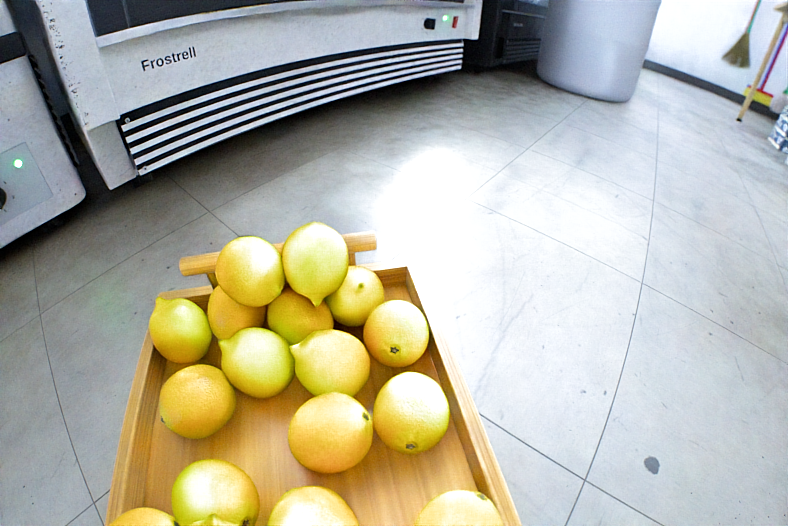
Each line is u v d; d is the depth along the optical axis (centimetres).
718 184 69.5
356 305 30.2
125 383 28.2
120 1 31.1
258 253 26.4
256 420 26.4
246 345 24.9
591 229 50.0
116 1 30.7
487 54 122.4
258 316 30.5
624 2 91.4
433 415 22.2
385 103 93.7
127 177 49.2
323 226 28.4
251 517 17.7
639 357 32.1
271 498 21.7
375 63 78.1
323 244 26.9
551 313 37.1
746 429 24.1
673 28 237.1
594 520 20.6
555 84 127.3
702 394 27.9
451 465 24.2
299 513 16.8
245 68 53.3
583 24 103.9
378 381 29.9
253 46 52.2
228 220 49.3
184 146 51.7
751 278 41.9
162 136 47.6
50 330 31.7
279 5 49.3
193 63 45.6
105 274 39.6
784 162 100.4
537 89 121.5
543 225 50.1
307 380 25.1
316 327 29.0
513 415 28.1
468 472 23.7
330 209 51.6
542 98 110.7
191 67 45.6
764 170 85.9
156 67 41.2
